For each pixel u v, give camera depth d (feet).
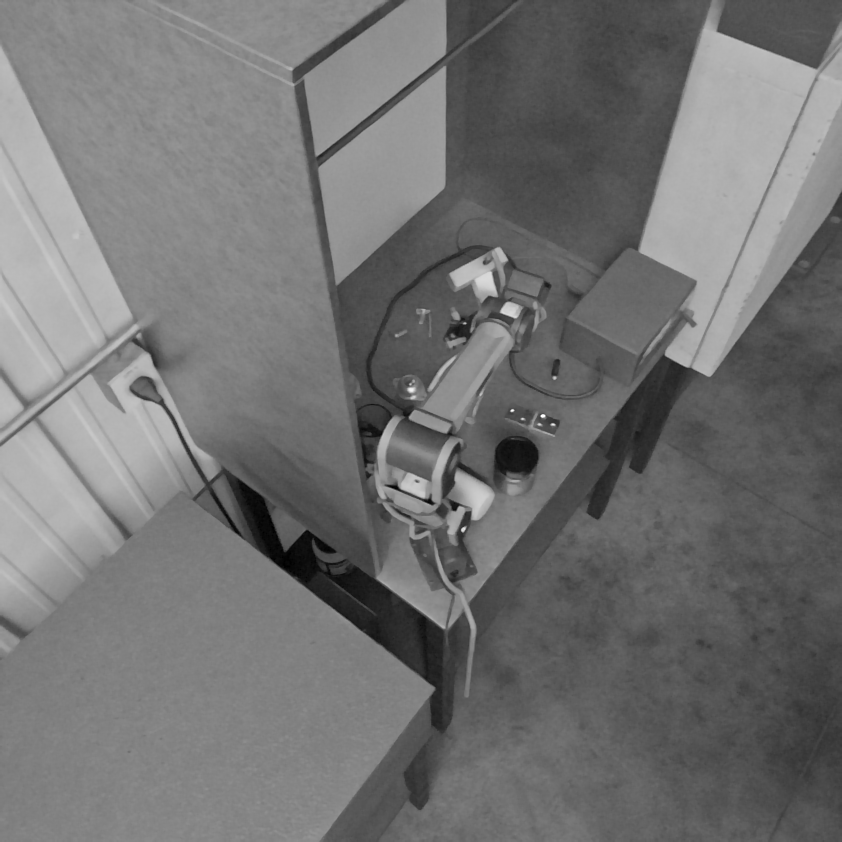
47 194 3.233
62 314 3.613
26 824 3.360
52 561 4.461
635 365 4.731
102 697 3.634
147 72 2.195
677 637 6.943
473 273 3.937
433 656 4.952
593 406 4.852
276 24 1.895
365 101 4.231
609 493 7.152
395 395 4.914
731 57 4.359
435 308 5.281
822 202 6.120
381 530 4.432
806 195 5.060
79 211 3.399
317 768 3.462
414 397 4.891
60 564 4.532
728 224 5.108
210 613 3.838
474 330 3.672
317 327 2.626
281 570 3.951
